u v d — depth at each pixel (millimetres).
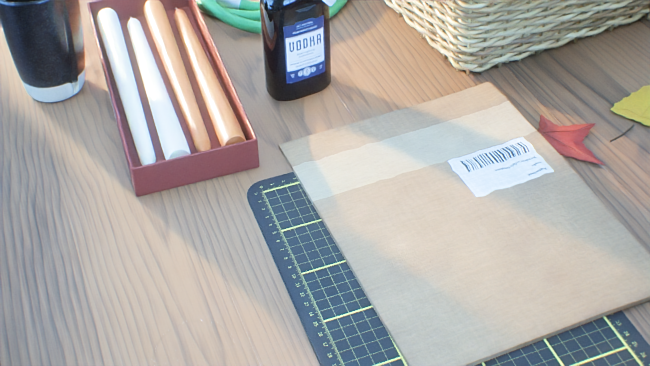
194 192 810
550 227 752
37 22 859
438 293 701
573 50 960
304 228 767
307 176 810
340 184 801
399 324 680
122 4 1024
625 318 682
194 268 740
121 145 864
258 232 769
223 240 763
